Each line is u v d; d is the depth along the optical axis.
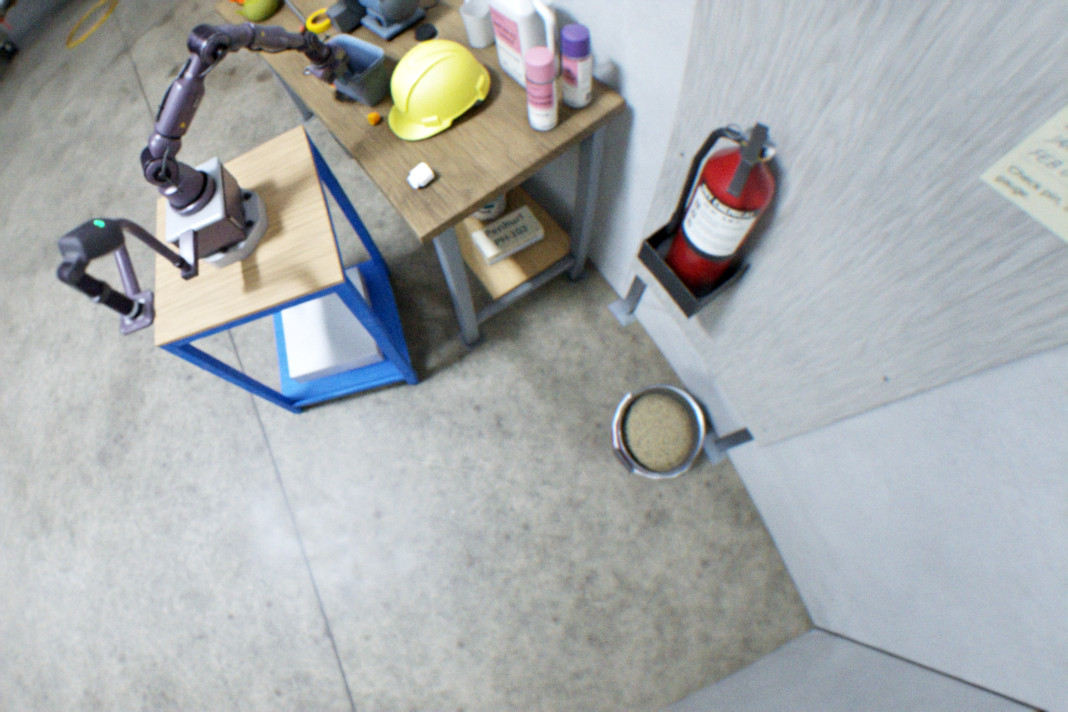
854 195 0.269
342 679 1.362
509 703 1.005
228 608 1.750
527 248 1.409
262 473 1.930
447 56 0.871
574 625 1.001
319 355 1.717
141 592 2.032
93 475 2.537
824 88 0.254
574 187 1.237
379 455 1.658
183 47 3.996
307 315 1.818
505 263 1.445
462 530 1.361
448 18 1.103
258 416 2.057
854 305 0.318
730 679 0.603
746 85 0.383
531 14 0.705
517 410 1.401
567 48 0.680
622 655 0.862
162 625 1.890
